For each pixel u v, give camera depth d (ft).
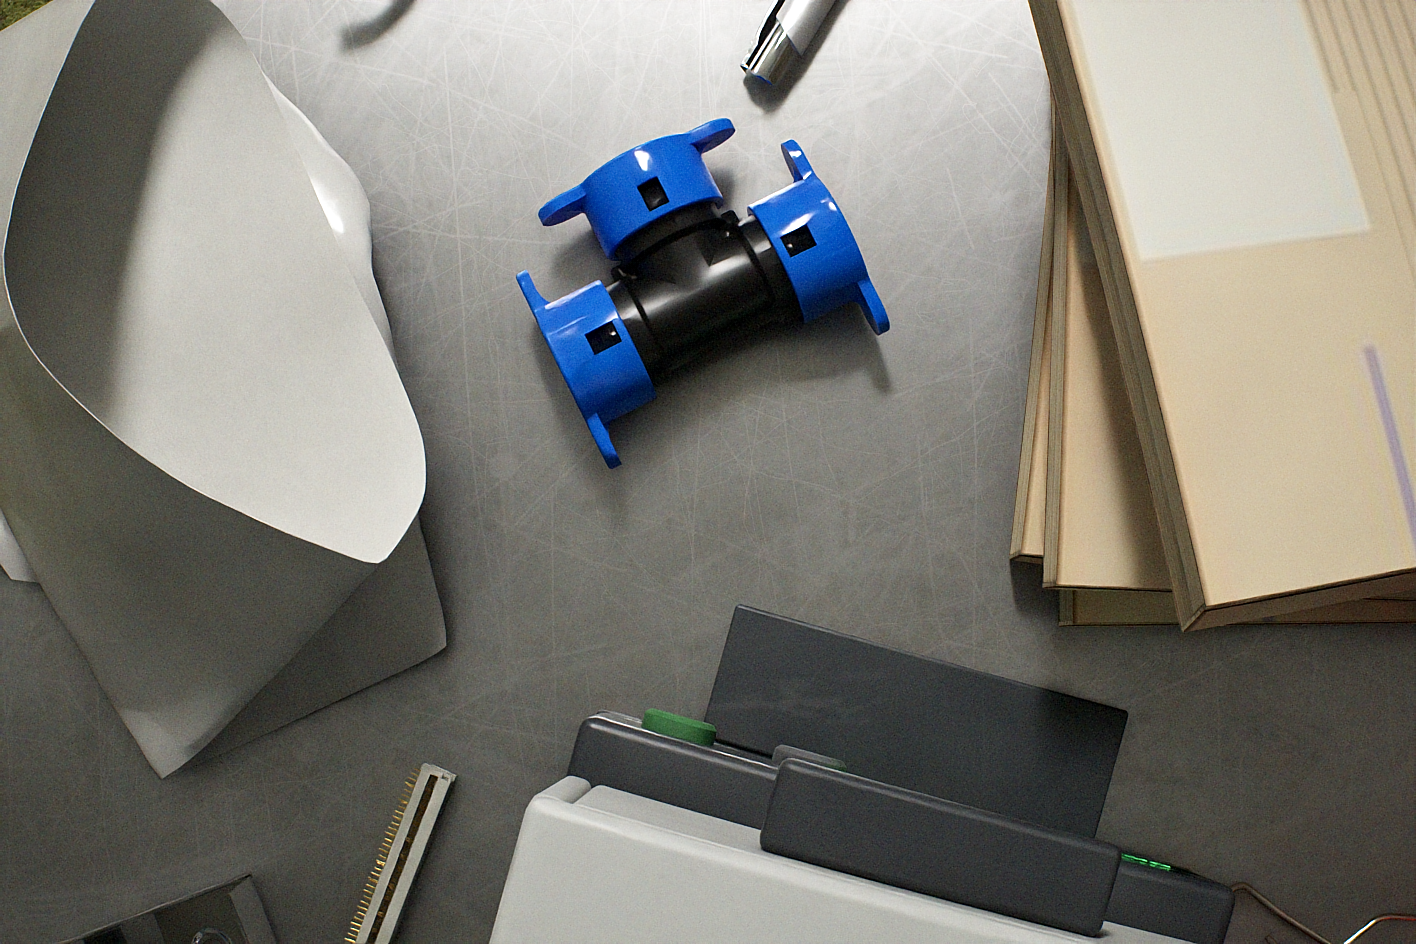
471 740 1.431
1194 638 1.438
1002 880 1.046
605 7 1.486
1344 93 1.176
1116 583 1.257
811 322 1.461
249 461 1.404
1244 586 1.080
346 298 1.364
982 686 1.389
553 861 0.999
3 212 1.184
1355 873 1.420
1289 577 1.082
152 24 1.366
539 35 1.483
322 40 1.484
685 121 1.477
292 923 1.418
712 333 1.391
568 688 1.435
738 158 1.474
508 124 1.477
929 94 1.479
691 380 1.457
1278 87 1.176
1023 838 1.048
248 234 1.379
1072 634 1.439
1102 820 1.425
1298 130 1.167
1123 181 1.154
